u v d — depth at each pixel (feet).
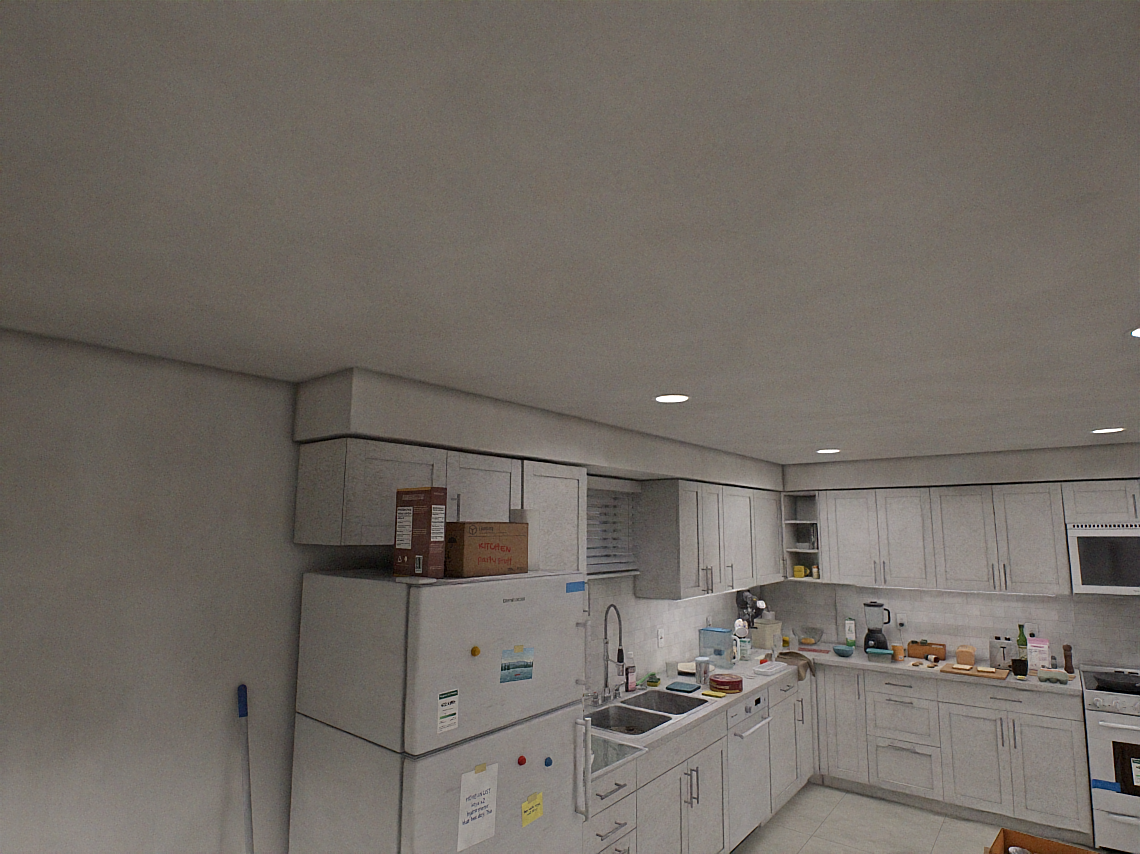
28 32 2.001
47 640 5.179
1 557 4.993
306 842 6.259
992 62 2.139
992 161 2.734
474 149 2.699
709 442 12.024
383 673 5.766
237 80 2.259
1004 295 4.331
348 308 4.693
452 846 5.567
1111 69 2.148
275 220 3.326
